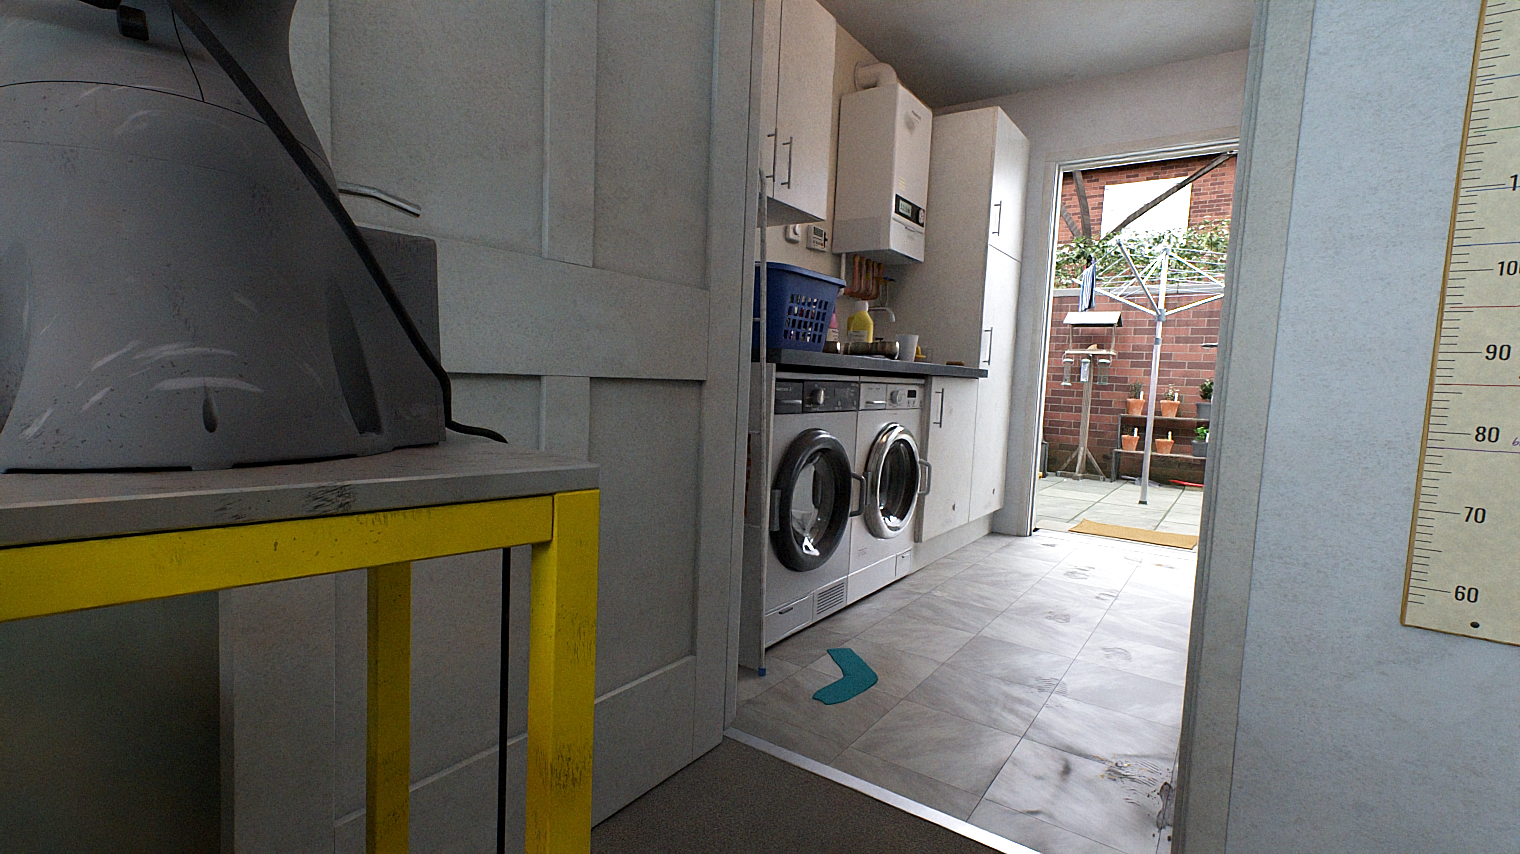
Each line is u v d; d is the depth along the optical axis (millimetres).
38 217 349
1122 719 1799
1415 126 897
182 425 357
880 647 2200
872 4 3005
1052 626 2469
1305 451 971
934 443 3006
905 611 2555
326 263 437
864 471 2565
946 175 3466
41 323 343
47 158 350
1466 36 869
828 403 2277
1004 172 3472
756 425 1952
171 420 355
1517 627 856
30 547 275
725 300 1456
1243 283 993
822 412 2262
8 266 348
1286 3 954
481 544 398
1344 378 945
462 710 1047
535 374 1086
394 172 901
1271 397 990
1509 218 846
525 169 1057
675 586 1423
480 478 392
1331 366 952
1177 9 2956
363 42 860
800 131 2432
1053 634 2390
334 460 413
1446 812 909
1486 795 888
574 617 442
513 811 1123
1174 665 2172
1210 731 1038
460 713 1045
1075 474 6438
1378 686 940
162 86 374
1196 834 1055
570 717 447
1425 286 898
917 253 3384
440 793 1014
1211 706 1036
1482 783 890
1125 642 2348
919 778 1487
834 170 3261
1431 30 886
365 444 436
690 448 1425
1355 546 946
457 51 957
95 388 343
